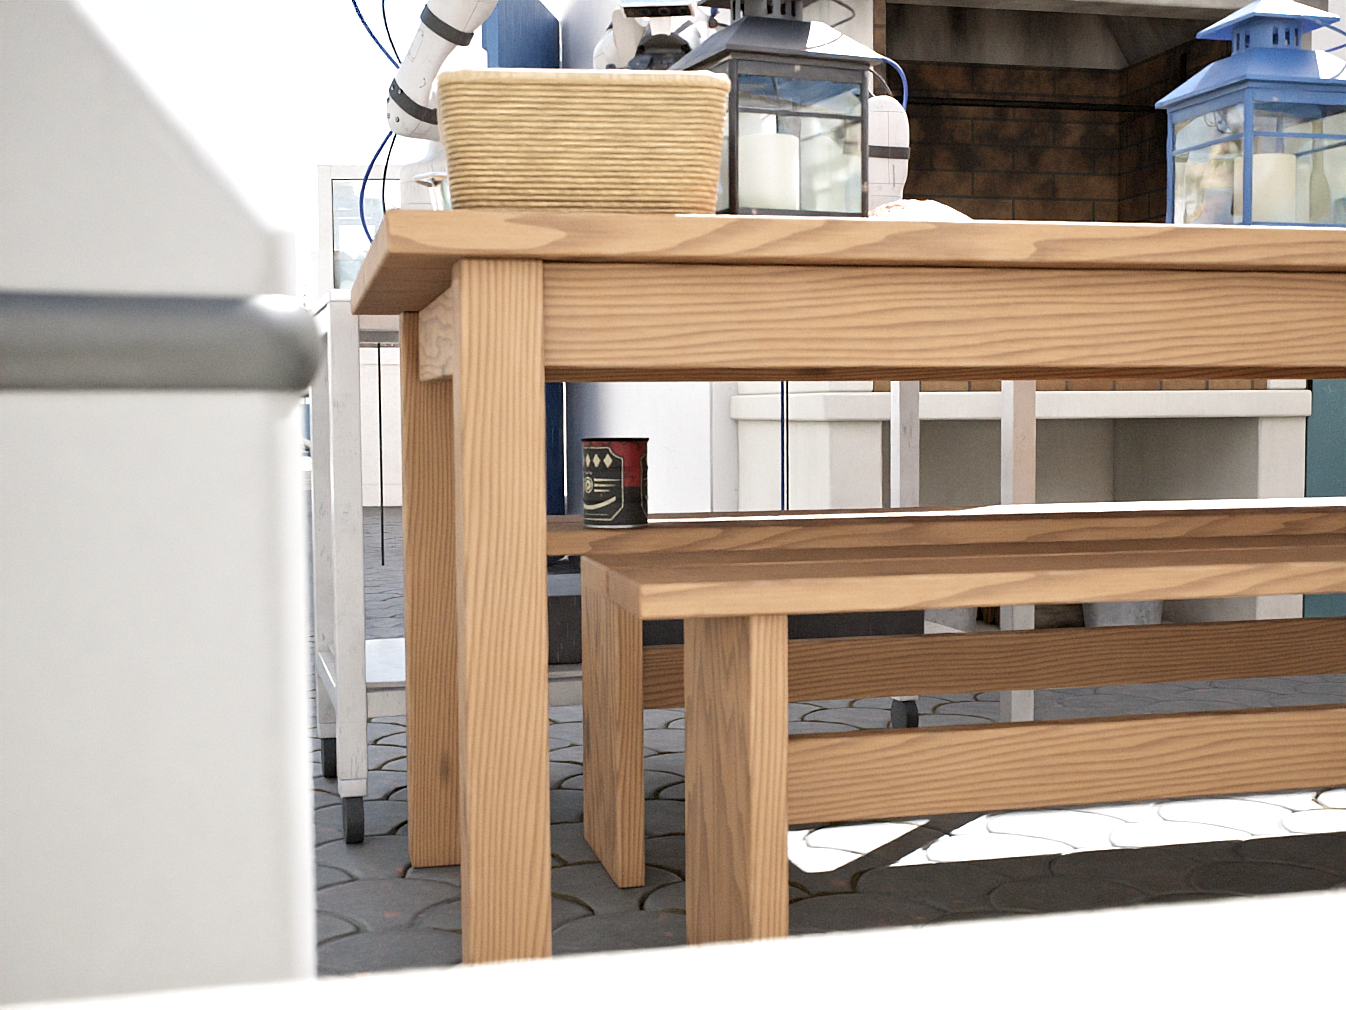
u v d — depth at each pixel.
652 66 1.914
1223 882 1.962
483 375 1.309
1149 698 3.198
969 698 3.210
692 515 2.144
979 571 1.391
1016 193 4.081
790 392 3.605
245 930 0.509
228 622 0.501
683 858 2.085
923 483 4.102
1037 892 1.926
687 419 4.262
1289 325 1.498
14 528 0.469
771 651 1.358
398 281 1.544
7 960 0.475
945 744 1.514
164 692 0.493
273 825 0.512
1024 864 2.046
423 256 1.294
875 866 2.046
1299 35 1.841
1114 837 2.169
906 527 1.988
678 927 1.808
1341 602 3.650
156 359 0.480
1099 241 1.397
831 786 1.490
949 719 2.997
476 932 1.335
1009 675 2.168
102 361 0.473
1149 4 3.429
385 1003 0.241
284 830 0.516
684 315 1.365
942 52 4.035
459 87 1.322
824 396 3.316
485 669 1.324
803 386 3.506
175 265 0.488
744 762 1.378
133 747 0.489
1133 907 1.871
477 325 1.306
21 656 0.472
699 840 1.541
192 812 0.499
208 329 0.487
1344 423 3.625
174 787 0.496
